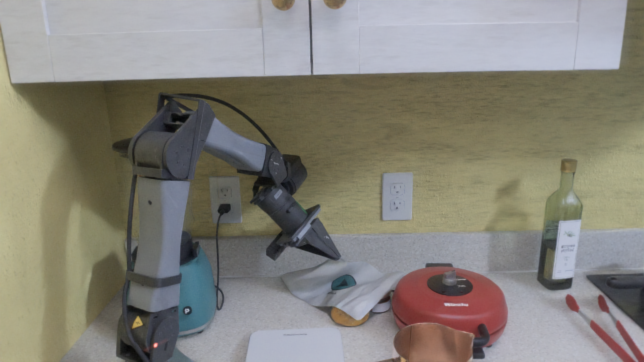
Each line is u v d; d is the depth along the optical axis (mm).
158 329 689
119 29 719
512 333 907
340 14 703
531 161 1092
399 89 1049
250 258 1145
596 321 937
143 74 729
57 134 867
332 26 708
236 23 715
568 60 718
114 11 711
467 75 1040
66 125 898
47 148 835
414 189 1113
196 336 922
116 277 1097
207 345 894
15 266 742
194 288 897
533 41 711
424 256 1139
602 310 970
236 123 1073
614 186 1107
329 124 1072
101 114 1039
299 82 1047
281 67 725
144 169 685
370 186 1112
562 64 720
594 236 1122
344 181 1109
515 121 1067
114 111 1068
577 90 1046
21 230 759
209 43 716
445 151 1087
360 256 1141
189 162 707
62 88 886
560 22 703
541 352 849
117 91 1056
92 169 995
